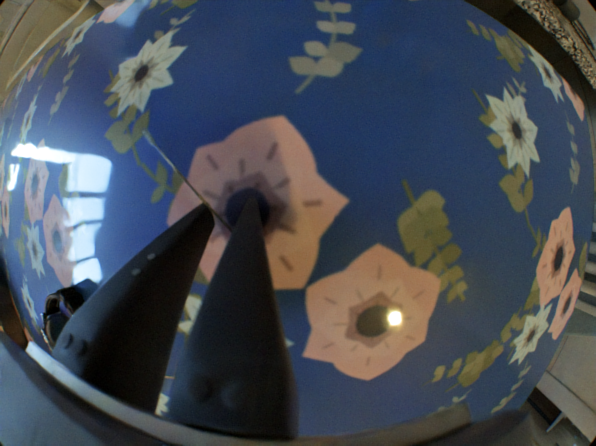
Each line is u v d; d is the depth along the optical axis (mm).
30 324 147
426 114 97
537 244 98
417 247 104
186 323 116
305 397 117
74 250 118
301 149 103
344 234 105
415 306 107
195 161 106
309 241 107
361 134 100
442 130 97
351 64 96
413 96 96
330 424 119
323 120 101
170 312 58
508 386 111
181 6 95
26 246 127
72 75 104
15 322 140
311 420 120
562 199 91
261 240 65
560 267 97
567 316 99
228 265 53
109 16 96
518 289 102
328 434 121
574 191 88
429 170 100
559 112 82
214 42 98
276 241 107
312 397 117
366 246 105
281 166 104
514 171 95
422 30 89
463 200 100
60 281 124
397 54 93
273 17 95
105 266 116
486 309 105
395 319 108
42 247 123
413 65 94
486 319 105
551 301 100
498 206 98
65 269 121
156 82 102
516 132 92
